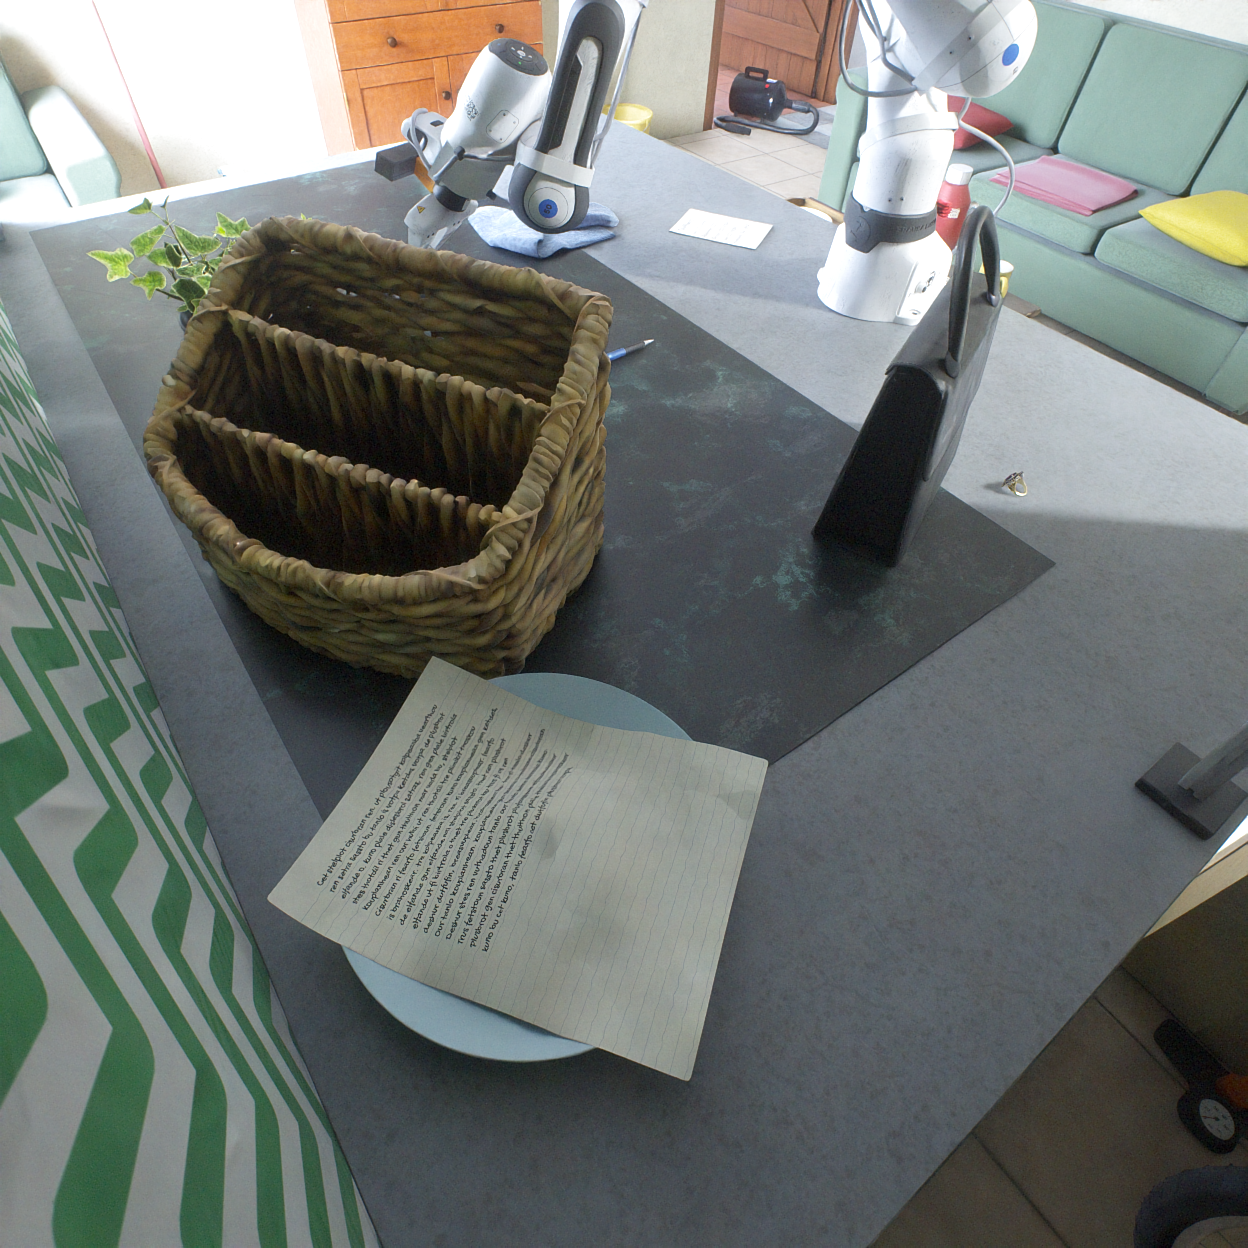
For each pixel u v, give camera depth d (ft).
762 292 3.720
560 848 1.642
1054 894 1.782
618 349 3.247
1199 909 3.737
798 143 13.338
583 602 2.333
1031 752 2.037
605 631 2.260
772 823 1.881
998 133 9.323
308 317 2.312
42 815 0.853
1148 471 2.872
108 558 2.407
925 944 1.699
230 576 2.160
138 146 9.131
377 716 2.041
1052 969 1.670
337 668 2.142
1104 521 2.672
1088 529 2.641
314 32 8.919
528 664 2.171
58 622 1.404
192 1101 0.845
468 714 1.905
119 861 1.037
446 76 9.479
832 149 10.036
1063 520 2.668
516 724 1.922
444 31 9.144
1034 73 9.220
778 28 14.937
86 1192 0.555
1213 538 2.631
